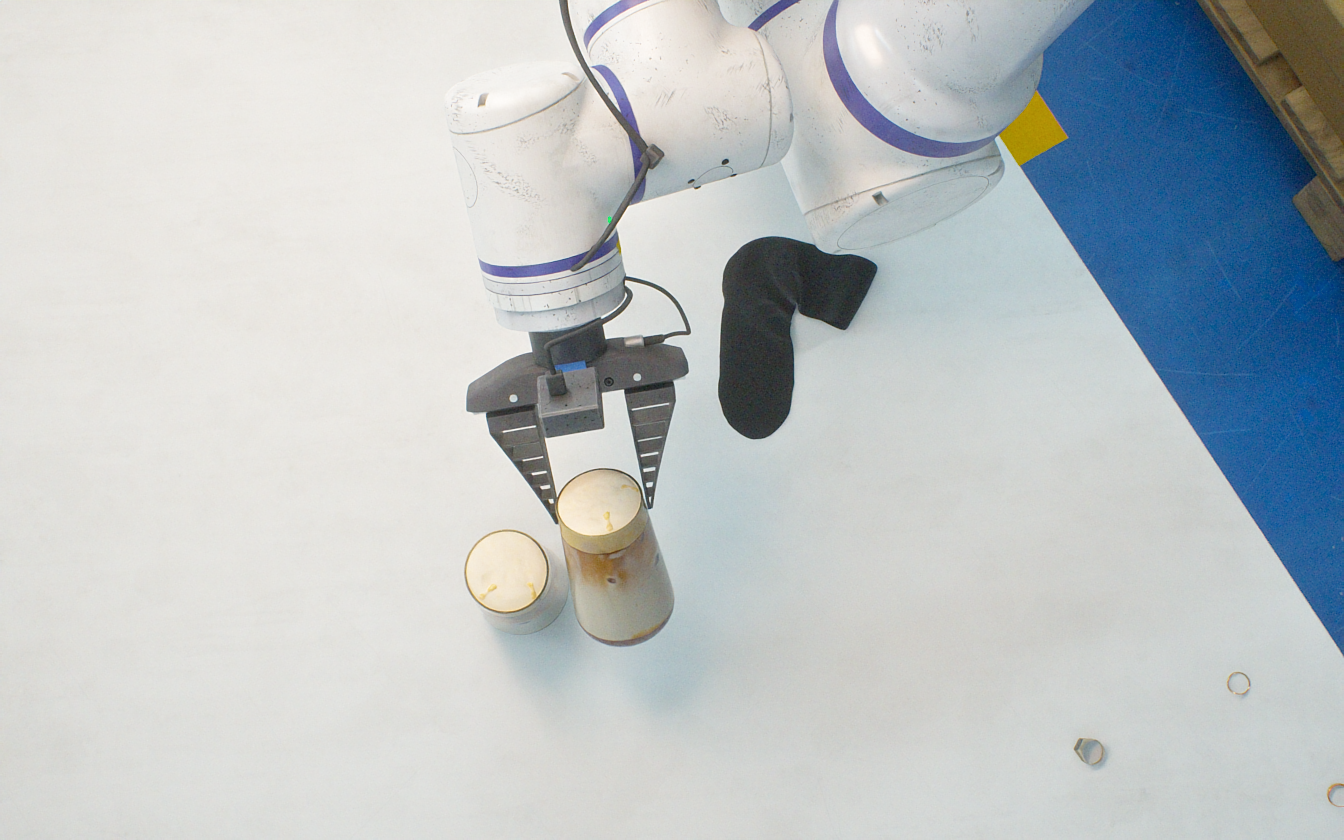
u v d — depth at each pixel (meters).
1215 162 2.349
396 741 1.523
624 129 1.214
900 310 1.589
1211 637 1.537
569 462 1.566
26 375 1.581
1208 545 1.551
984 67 1.214
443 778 1.518
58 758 1.522
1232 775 1.516
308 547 1.553
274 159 1.616
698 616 1.541
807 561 1.550
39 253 1.601
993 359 1.581
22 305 1.593
